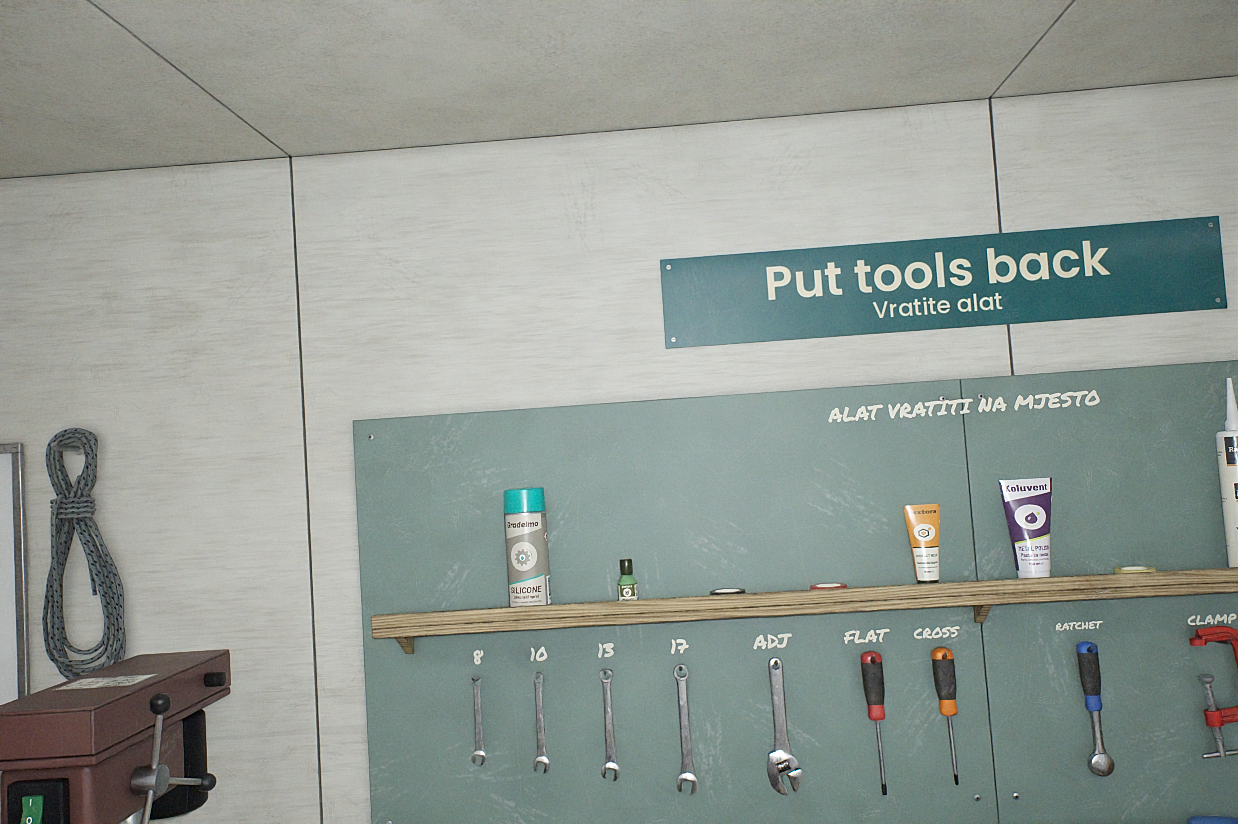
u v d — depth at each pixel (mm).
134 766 1365
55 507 1660
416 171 1713
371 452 1671
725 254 1675
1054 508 1603
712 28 1318
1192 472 1593
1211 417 1596
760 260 1668
